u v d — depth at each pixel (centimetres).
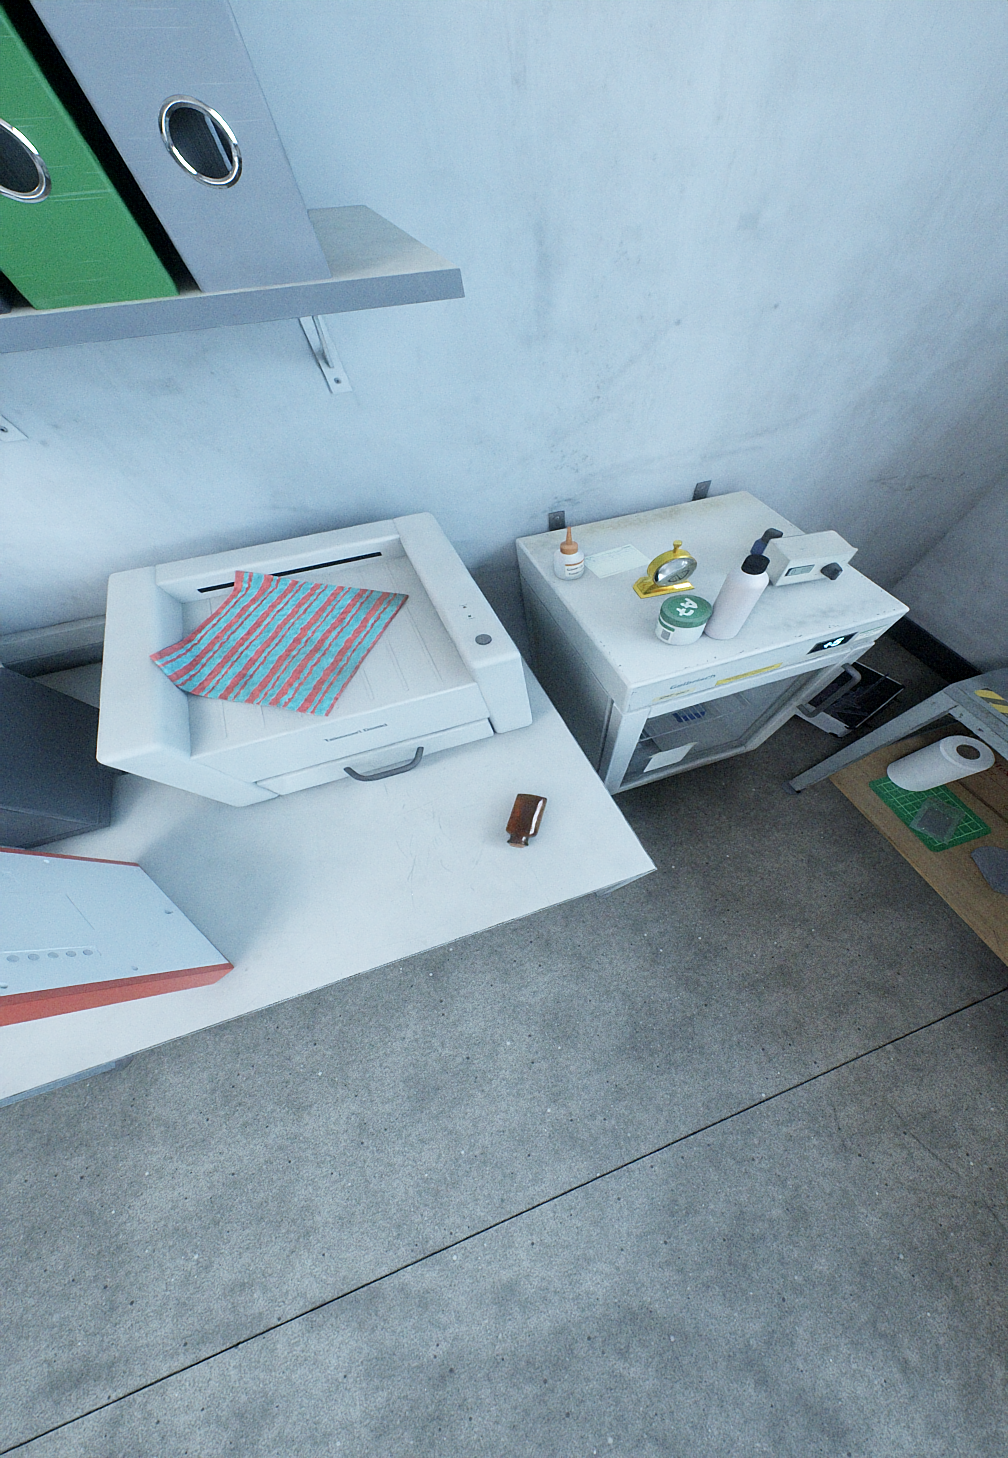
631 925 120.6
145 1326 83.9
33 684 62.0
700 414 77.7
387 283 30.8
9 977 34.2
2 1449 76.7
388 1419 77.7
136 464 58.2
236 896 58.7
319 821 64.3
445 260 32.3
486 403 65.1
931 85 50.3
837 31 44.7
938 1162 94.3
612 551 83.7
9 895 41.6
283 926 56.6
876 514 121.6
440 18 37.3
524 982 113.7
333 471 66.7
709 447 84.5
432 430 66.0
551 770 68.2
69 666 82.5
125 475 58.8
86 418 52.6
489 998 111.9
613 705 77.1
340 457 65.3
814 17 43.4
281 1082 103.5
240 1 34.1
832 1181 93.0
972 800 120.2
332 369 55.6
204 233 26.8
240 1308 84.9
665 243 55.2
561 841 62.1
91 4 20.1
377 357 56.2
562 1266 87.1
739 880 126.6
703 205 53.2
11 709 57.3
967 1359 80.2
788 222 57.3
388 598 63.2
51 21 20.2
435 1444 76.3
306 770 60.7
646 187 50.3
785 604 75.2
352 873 60.1
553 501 84.1
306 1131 98.7
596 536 86.5
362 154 42.1
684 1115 99.1
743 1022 108.3
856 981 112.6
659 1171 94.2
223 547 71.7
